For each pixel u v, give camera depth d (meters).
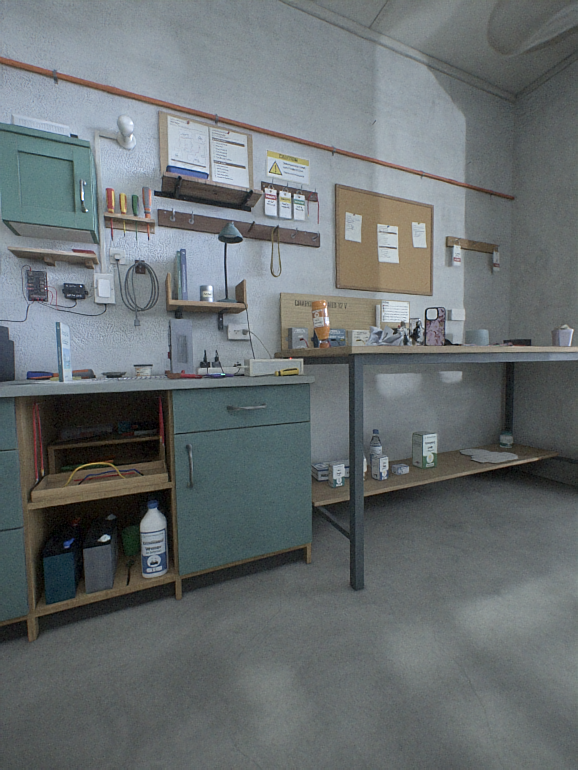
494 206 2.307
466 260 2.227
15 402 0.940
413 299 2.065
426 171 2.056
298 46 1.691
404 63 1.952
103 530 1.112
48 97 1.300
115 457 1.429
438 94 2.063
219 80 1.548
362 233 1.883
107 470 1.185
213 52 1.531
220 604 1.121
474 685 0.827
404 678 0.849
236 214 1.609
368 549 1.432
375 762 0.673
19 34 1.256
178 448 1.103
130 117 1.413
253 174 1.632
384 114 1.914
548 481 2.181
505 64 2.066
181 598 1.149
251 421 1.198
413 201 2.008
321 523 1.669
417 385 2.112
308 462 1.298
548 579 1.218
